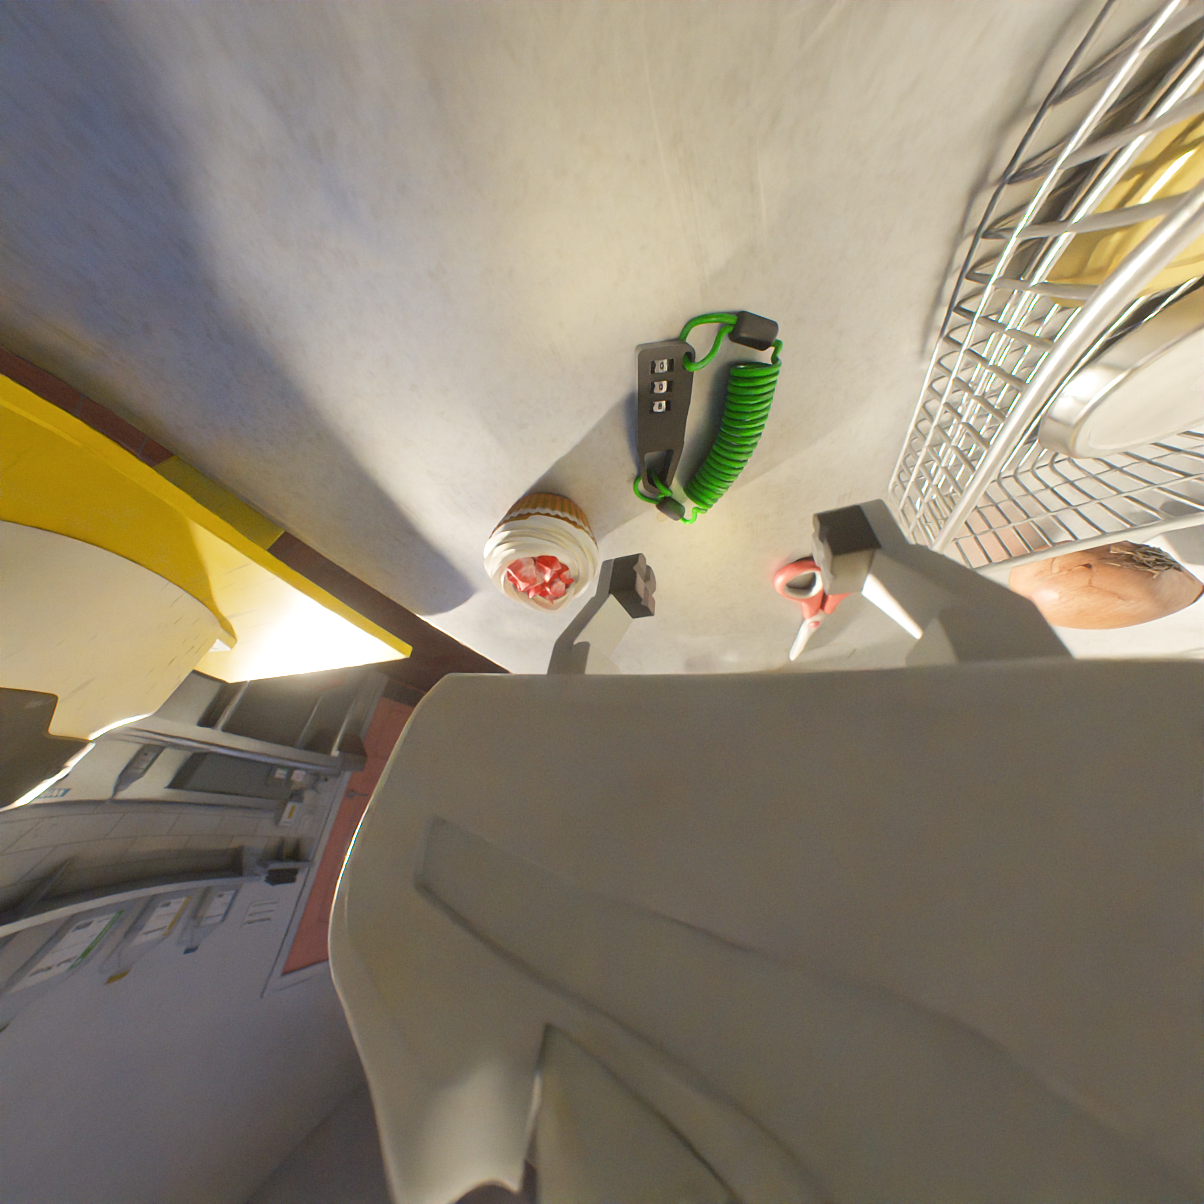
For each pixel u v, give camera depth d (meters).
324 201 0.076
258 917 1.393
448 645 2.182
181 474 0.206
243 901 1.369
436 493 0.165
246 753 1.224
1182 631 0.194
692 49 0.060
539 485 0.163
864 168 0.073
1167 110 0.053
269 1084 1.257
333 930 0.053
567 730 0.062
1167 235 0.051
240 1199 1.172
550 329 0.108
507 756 0.066
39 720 0.132
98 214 0.076
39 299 0.090
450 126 0.067
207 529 0.148
